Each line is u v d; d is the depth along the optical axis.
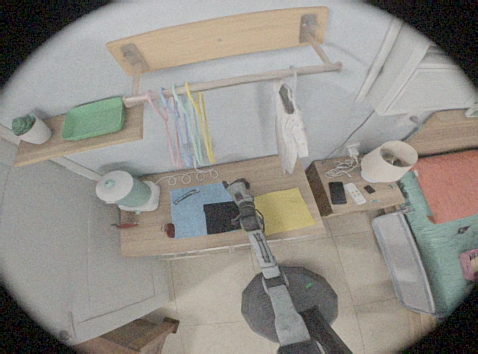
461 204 1.034
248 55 0.517
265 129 0.875
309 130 0.927
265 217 0.990
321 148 1.123
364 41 0.496
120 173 0.897
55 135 0.579
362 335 1.327
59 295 0.725
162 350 1.423
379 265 1.502
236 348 1.389
